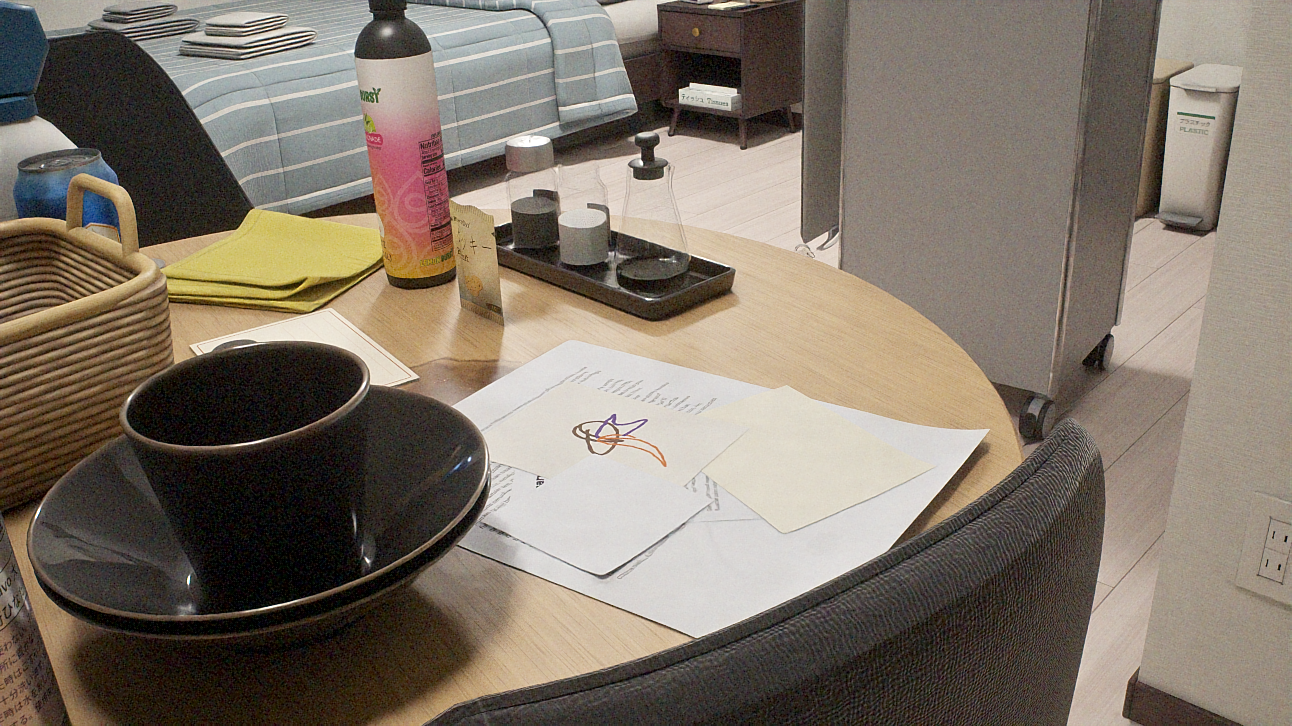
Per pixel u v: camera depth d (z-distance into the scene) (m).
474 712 0.240
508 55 3.569
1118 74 1.929
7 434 0.570
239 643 0.421
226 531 0.450
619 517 0.557
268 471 0.437
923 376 0.687
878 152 2.053
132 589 0.465
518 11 3.712
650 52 4.136
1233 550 1.264
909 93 1.977
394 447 0.549
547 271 0.843
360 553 0.502
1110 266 2.159
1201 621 1.320
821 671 0.261
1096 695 1.467
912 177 2.032
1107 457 2.004
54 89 1.166
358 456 0.474
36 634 0.380
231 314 0.823
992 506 0.306
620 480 0.588
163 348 0.622
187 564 0.507
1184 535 1.299
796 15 3.947
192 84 2.939
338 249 0.911
